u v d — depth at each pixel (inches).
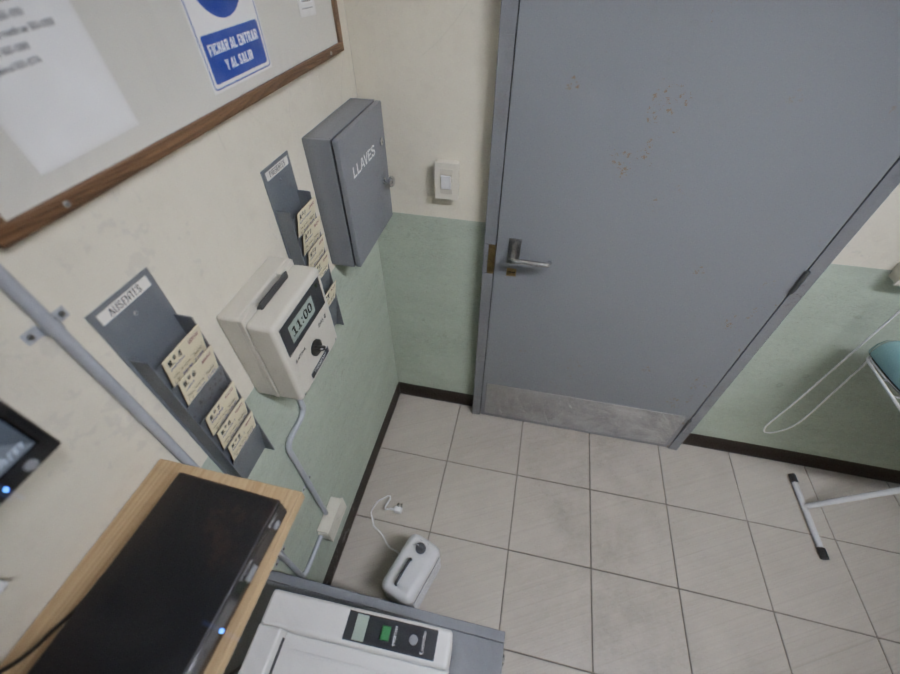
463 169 50.19
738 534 68.10
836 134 38.24
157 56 21.87
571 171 45.86
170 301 25.75
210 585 20.09
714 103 38.48
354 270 53.91
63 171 18.39
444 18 39.68
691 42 35.73
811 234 45.04
